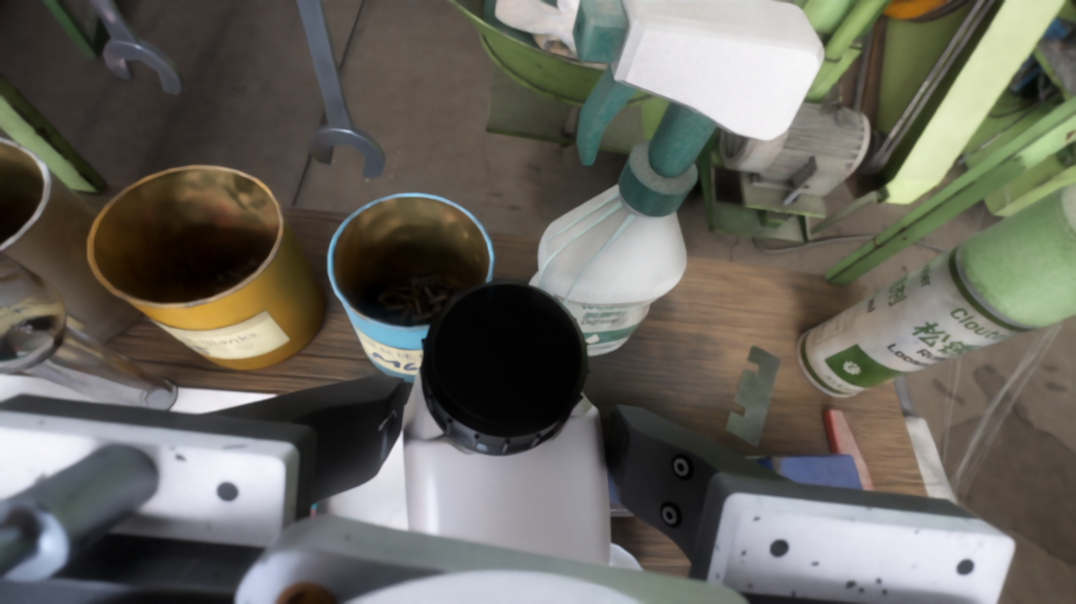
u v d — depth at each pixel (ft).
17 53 4.505
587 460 0.435
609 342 1.161
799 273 1.493
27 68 4.449
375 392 0.391
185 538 0.202
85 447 0.193
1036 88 5.075
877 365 1.137
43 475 0.194
